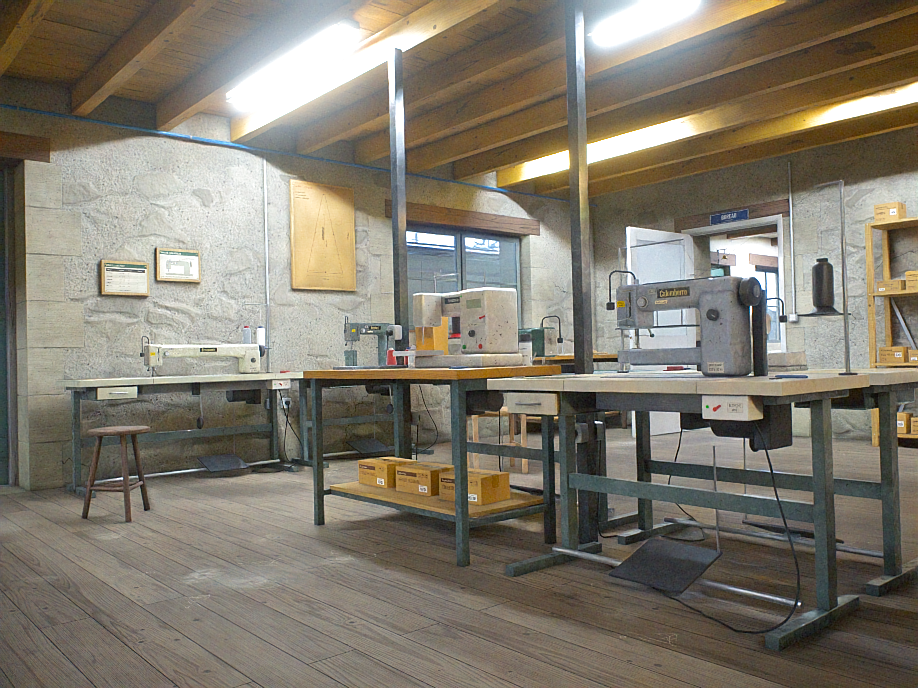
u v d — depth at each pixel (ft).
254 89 18.404
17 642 7.897
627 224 29.604
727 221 26.412
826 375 8.212
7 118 17.511
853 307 23.347
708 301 8.388
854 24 14.407
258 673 6.954
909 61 17.322
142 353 17.864
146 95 19.067
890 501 9.002
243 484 17.785
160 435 18.464
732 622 7.950
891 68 17.606
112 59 16.057
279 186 21.896
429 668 6.969
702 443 23.438
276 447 20.387
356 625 8.147
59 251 18.124
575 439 11.276
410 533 12.369
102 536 12.721
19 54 16.375
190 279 20.034
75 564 10.960
